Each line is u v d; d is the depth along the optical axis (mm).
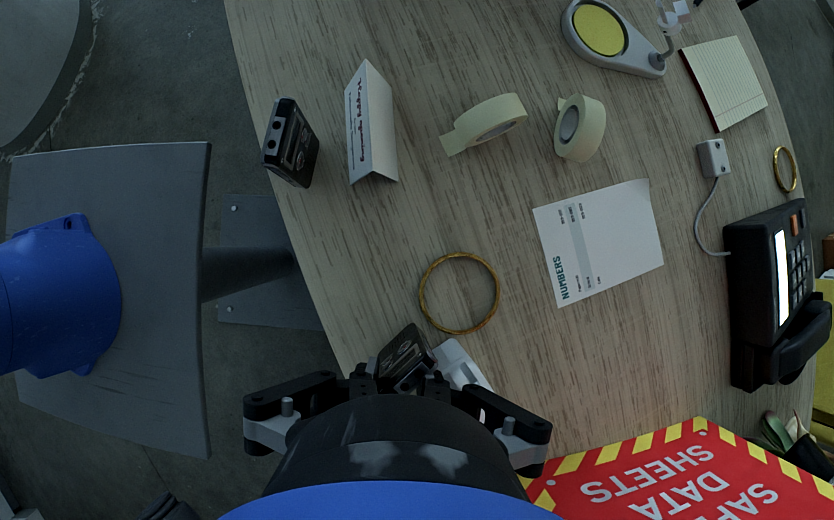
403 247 291
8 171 1000
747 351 307
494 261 300
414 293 293
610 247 311
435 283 295
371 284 289
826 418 664
